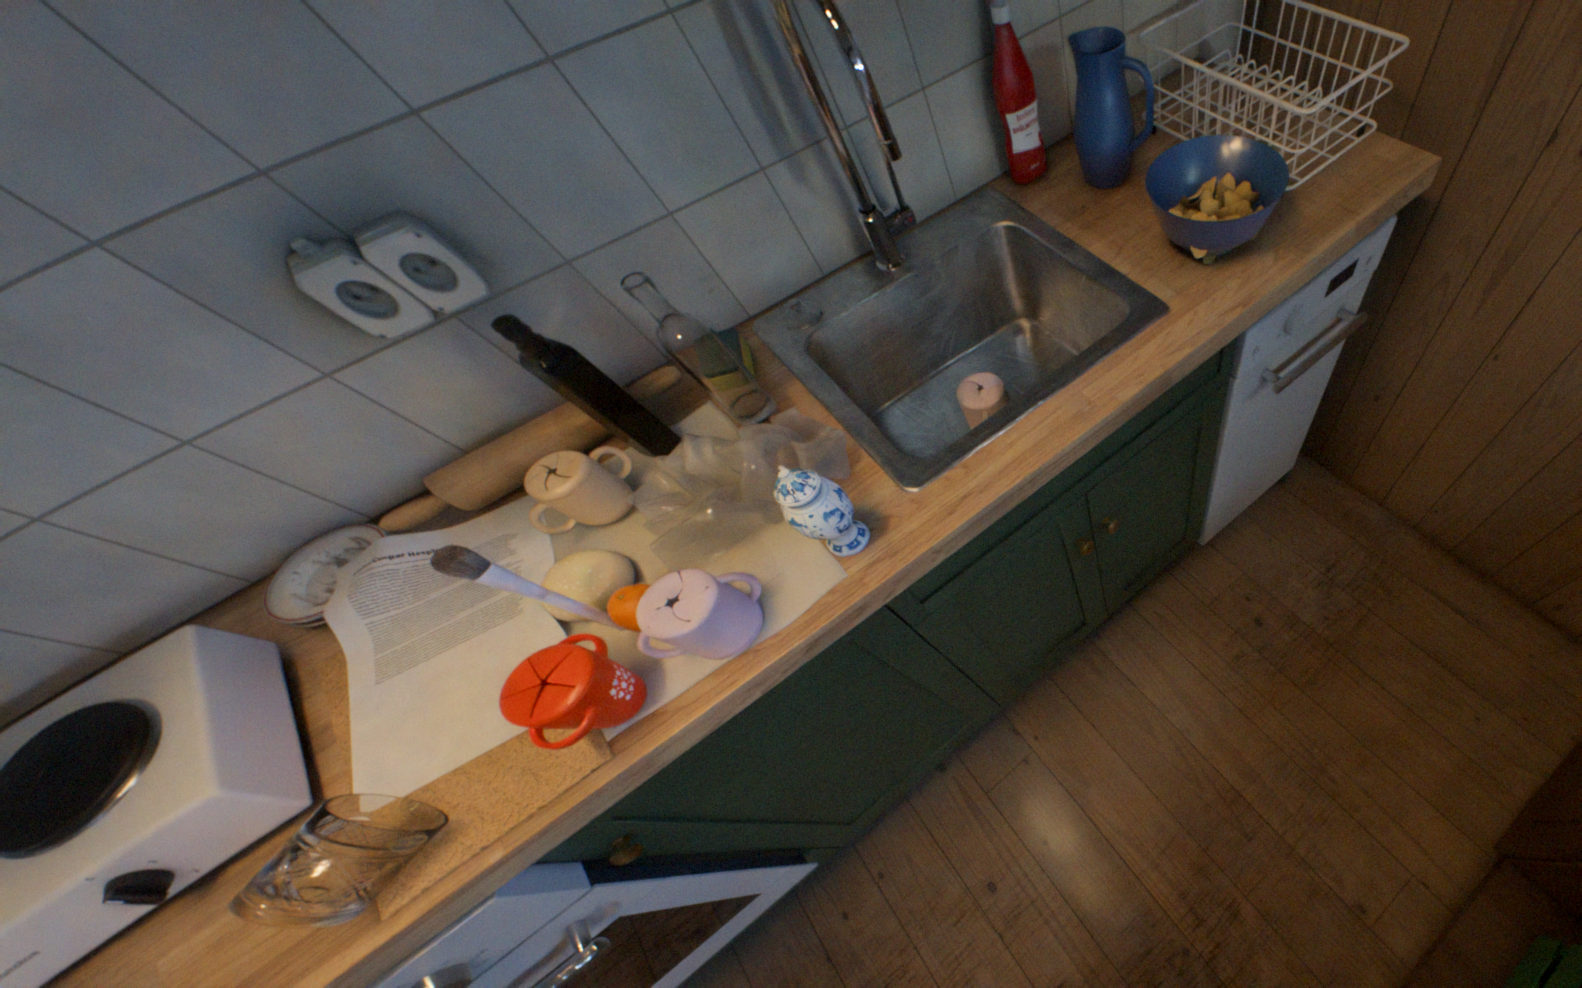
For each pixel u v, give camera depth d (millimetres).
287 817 568
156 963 532
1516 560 1465
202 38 471
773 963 1297
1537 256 1012
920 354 993
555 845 587
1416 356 1303
